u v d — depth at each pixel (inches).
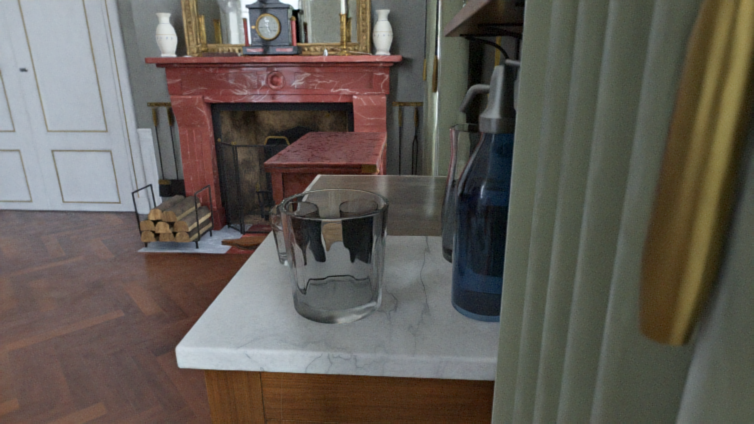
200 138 124.13
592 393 10.88
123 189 145.36
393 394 21.93
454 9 49.31
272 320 23.57
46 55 134.27
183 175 132.09
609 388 9.22
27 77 136.55
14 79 137.01
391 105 121.91
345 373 21.12
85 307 89.33
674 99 7.41
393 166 126.91
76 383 67.94
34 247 119.20
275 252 32.11
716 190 5.36
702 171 5.35
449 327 22.82
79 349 76.10
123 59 131.52
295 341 21.76
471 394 21.62
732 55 4.98
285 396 22.42
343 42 112.08
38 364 72.34
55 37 132.50
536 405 12.93
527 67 14.37
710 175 5.34
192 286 97.50
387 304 25.05
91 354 74.75
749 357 5.63
